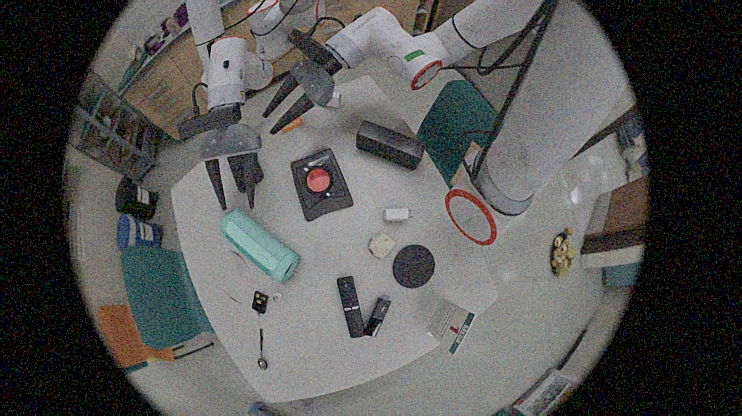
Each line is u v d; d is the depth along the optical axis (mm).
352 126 528
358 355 383
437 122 689
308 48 266
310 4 387
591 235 1015
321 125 528
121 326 360
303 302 418
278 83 1474
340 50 309
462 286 427
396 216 428
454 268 439
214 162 331
